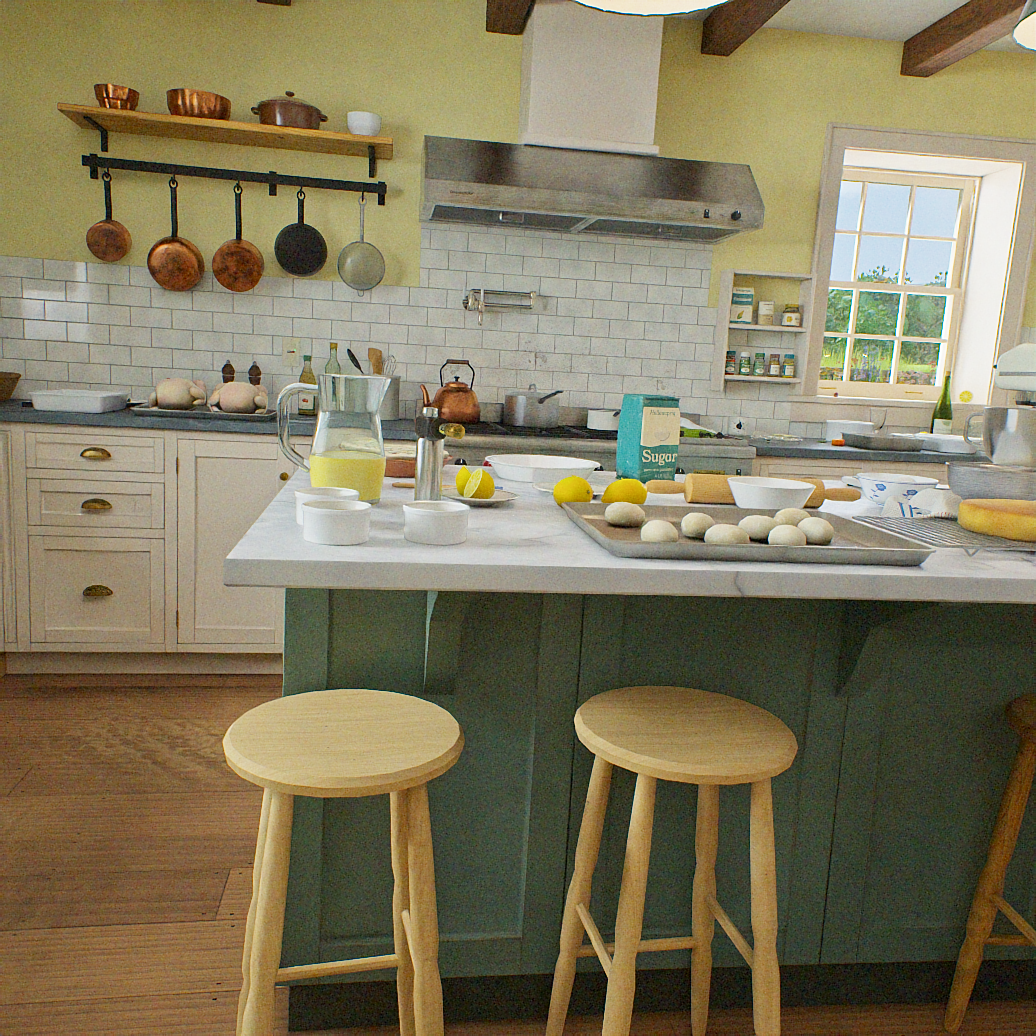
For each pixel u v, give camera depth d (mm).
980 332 4273
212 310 3675
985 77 3962
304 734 1290
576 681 1566
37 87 3465
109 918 1910
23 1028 1604
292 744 1250
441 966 1617
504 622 1540
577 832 1612
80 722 2873
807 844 1680
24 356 3608
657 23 3449
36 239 3547
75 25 3450
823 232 3956
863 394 4423
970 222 4372
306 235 3562
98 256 3483
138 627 3236
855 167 4220
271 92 3577
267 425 3149
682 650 1593
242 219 3636
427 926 1261
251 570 1077
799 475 3491
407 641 1521
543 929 1633
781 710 1639
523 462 2117
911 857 1725
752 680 1621
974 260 4338
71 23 3447
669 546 1194
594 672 1568
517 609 1539
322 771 1168
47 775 2516
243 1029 1220
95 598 3200
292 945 1571
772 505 1600
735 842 1669
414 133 3673
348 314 3750
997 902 1623
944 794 1713
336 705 1396
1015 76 3980
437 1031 1279
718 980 1725
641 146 3493
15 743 2705
